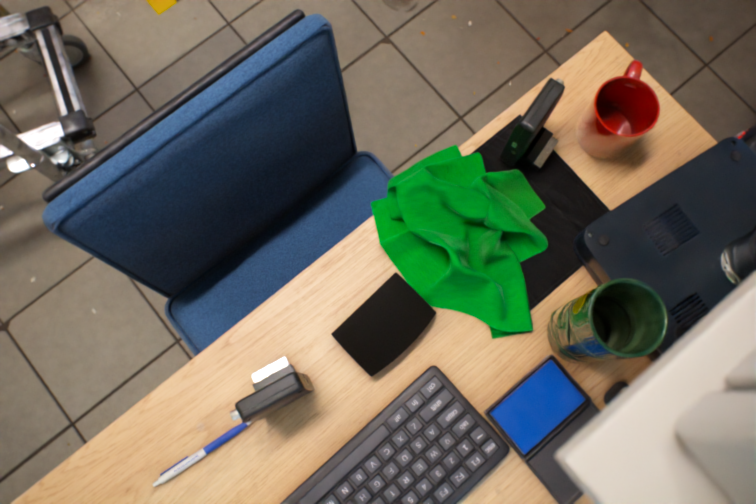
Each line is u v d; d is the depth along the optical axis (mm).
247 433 783
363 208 1143
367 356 781
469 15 1741
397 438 761
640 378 333
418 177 809
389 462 758
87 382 1531
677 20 1738
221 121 806
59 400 1522
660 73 1705
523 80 1700
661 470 307
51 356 1544
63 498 766
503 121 871
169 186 835
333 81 918
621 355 635
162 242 936
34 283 1582
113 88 1695
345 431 783
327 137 1032
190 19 1739
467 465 751
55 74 1405
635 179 853
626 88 815
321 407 789
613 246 783
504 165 856
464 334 808
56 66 1410
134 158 768
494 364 800
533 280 822
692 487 305
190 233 972
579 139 854
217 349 804
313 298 818
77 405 1519
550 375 784
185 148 802
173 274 1046
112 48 1720
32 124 1673
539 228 837
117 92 1692
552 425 771
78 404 1520
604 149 824
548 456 774
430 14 1742
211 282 1117
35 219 1617
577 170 855
